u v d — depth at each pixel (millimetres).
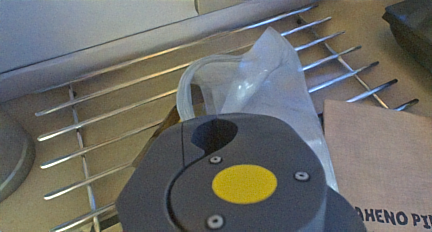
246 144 88
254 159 77
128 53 375
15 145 265
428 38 331
